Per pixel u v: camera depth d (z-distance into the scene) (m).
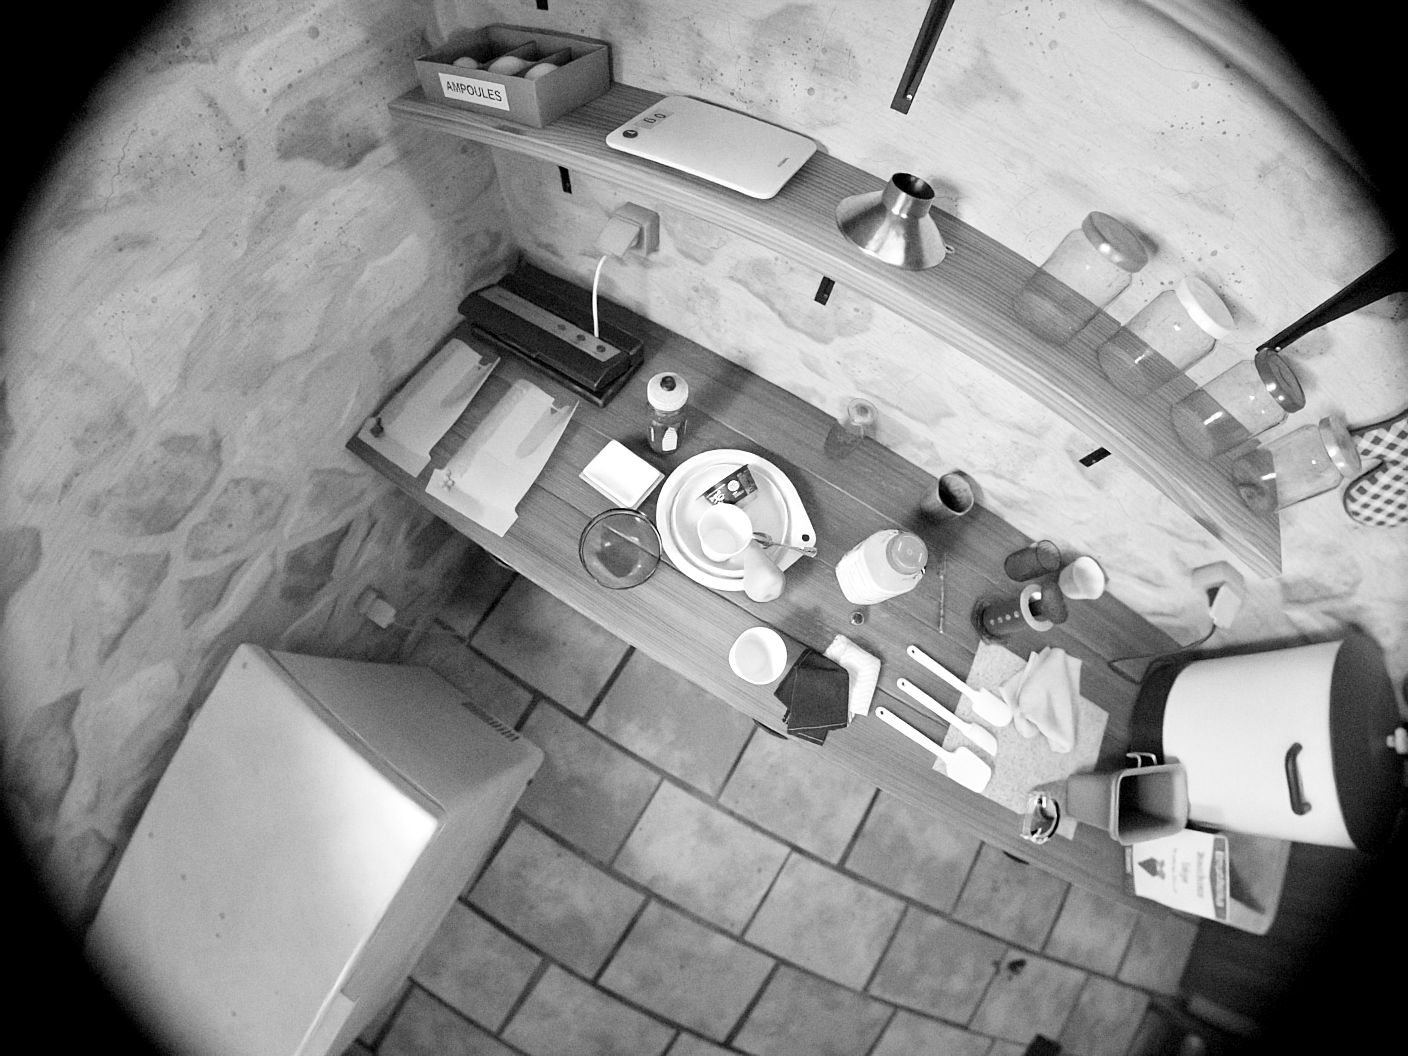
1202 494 0.388
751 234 0.455
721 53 0.446
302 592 0.904
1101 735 0.760
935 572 0.845
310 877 0.572
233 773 0.606
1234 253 0.319
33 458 0.319
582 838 1.358
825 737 0.725
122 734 0.550
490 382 0.893
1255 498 0.400
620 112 0.500
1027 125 0.358
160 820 0.548
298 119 0.427
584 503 0.826
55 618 0.397
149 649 0.573
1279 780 0.445
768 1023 1.188
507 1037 1.095
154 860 0.520
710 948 1.268
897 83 0.391
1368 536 0.391
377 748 0.723
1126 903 0.649
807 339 0.803
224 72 0.312
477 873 1.281
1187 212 0.324
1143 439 0.400
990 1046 1.166
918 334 0.666
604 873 1.326
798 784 1.475
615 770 1.441
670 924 1.286
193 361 0.482
